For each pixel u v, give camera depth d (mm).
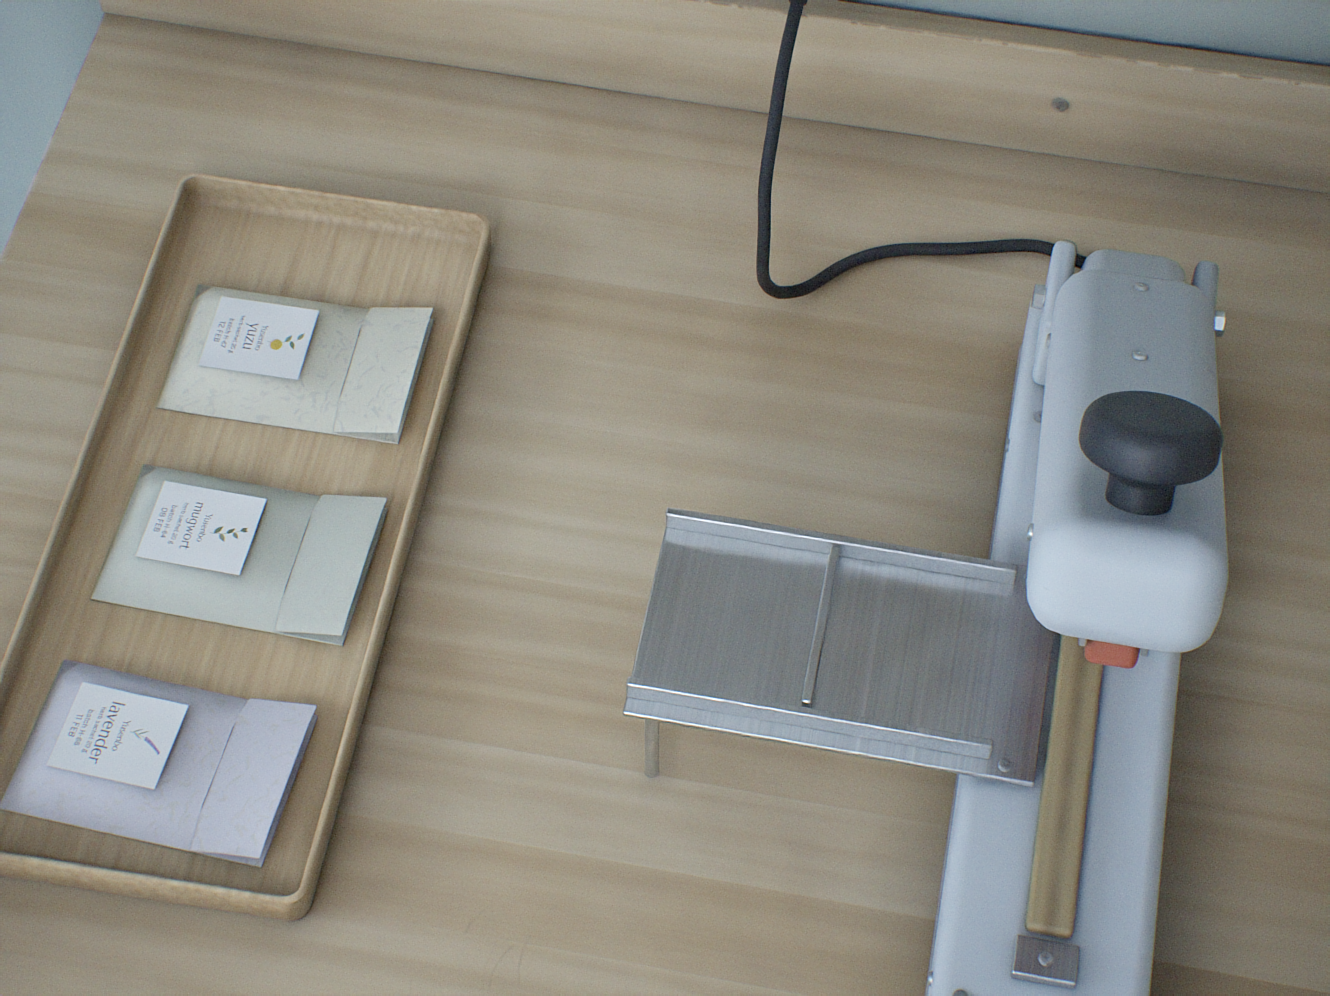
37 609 1161
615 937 1085
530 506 1204
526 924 1088
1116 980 1013
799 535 1107
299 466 1211
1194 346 1039
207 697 1136
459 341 1235
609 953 1081
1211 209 1305
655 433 1228
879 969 1078
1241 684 1154
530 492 1209
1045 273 1282
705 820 1115
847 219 1301
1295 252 1289
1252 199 1308
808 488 1211
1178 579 880
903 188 1312
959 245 1283
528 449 1222
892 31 1277
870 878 1100
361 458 1214
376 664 1149
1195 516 899
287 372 1222
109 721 1118
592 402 1238
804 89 1319
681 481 1212
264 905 1077
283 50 1362
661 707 1072
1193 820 1116
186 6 1358
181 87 1347
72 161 1319
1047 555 888
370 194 1308
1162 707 1080
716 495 1208
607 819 1115
